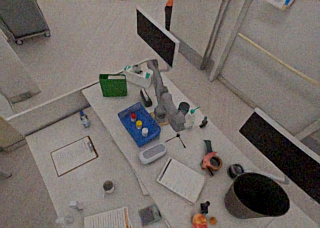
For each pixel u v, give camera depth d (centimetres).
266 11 230.8
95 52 358.3
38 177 235.7
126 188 156.9
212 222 122.9
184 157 147.0
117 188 156.6
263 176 113.4
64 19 405.0
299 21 212.1
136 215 147.2
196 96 315.5
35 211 217.5
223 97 317.3
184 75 339.7
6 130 226.0
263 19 236.8
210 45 307.0
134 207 149.9
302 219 130.6
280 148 103.0
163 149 142.0
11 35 335.5
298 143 95.1
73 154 169.3
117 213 146.7
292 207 133.5
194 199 130.0
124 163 167.6
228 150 152.2
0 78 257.0
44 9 417.6
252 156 264.5
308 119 249.8
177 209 127.8
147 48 372.8
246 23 254.9
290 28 220.1
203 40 307.3
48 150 170.6
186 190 132.7
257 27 246.2
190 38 328.6
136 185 158.5
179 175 137.8
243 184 126.2
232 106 308.3
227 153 150.8
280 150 103.6
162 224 145.0
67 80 318.7
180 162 144.7
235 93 321.0
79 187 155.7
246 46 269.1
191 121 151.3
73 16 412.6
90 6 436.1
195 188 133.7
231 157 149.3
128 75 179.1
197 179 137.0
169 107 130.2
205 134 158.7
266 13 231.7
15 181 232.8
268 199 118.8
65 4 433.3
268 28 236.8
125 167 165.8
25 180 233.6
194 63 348.6
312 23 205.8
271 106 281.0
